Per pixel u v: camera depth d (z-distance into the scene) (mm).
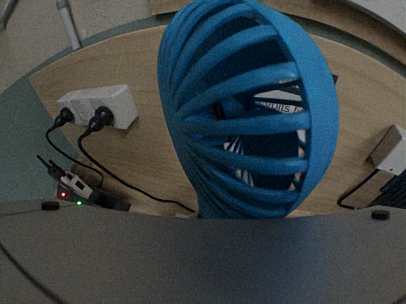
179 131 58
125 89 227
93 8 139
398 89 77
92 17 152
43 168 447
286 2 87
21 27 151
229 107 63
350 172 206
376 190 201
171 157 354
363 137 151
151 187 447
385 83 86
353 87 116
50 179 484
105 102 219
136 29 166
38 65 250
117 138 366
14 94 274
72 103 245
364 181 191
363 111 128
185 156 64
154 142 331
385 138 125
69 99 244
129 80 222
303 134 196
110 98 209
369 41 70
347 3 53
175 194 427
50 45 199
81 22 159
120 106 227
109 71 215
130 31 169
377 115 118
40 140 417
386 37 52
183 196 421
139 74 209
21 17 128
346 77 113
